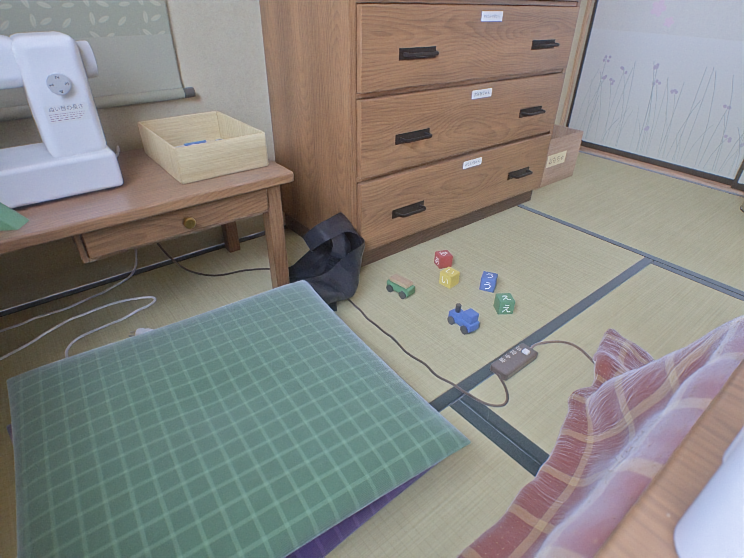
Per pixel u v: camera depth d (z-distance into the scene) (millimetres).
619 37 2043
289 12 1066
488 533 637
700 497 250
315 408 686
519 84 1330
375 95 1039
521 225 1552
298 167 1288
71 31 941
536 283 1241
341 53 966
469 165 1348
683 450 329
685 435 369
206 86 1173
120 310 1105
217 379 738
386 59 995
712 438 337
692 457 323
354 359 785
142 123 1040
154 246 1274
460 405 868
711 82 1831
